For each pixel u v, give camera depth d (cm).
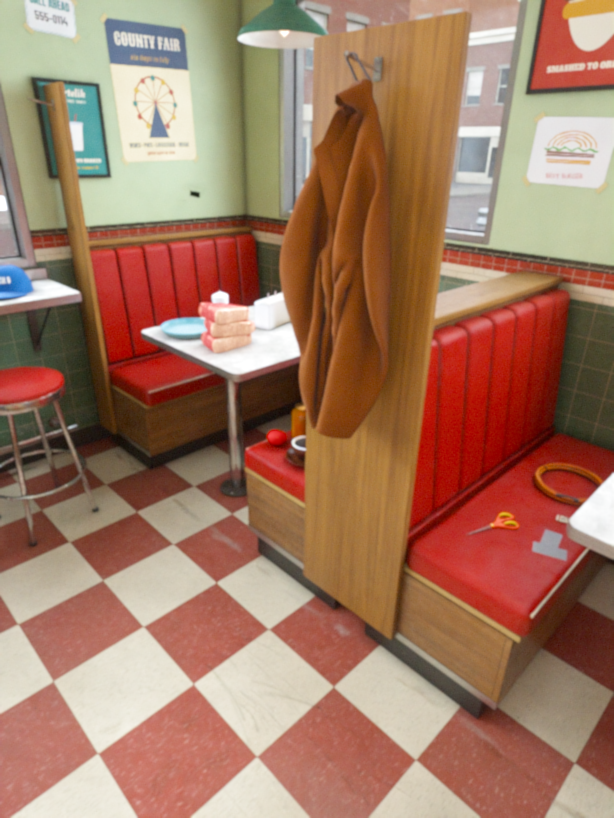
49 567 209.0
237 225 320.4
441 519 169.0
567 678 168.7
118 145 258.0
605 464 197.1
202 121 284.0
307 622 186.9
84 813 131.9
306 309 133.7
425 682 166.5
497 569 145.8
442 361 147.4
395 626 167.1
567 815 133.5
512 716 156.9
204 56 273.5
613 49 170.8
